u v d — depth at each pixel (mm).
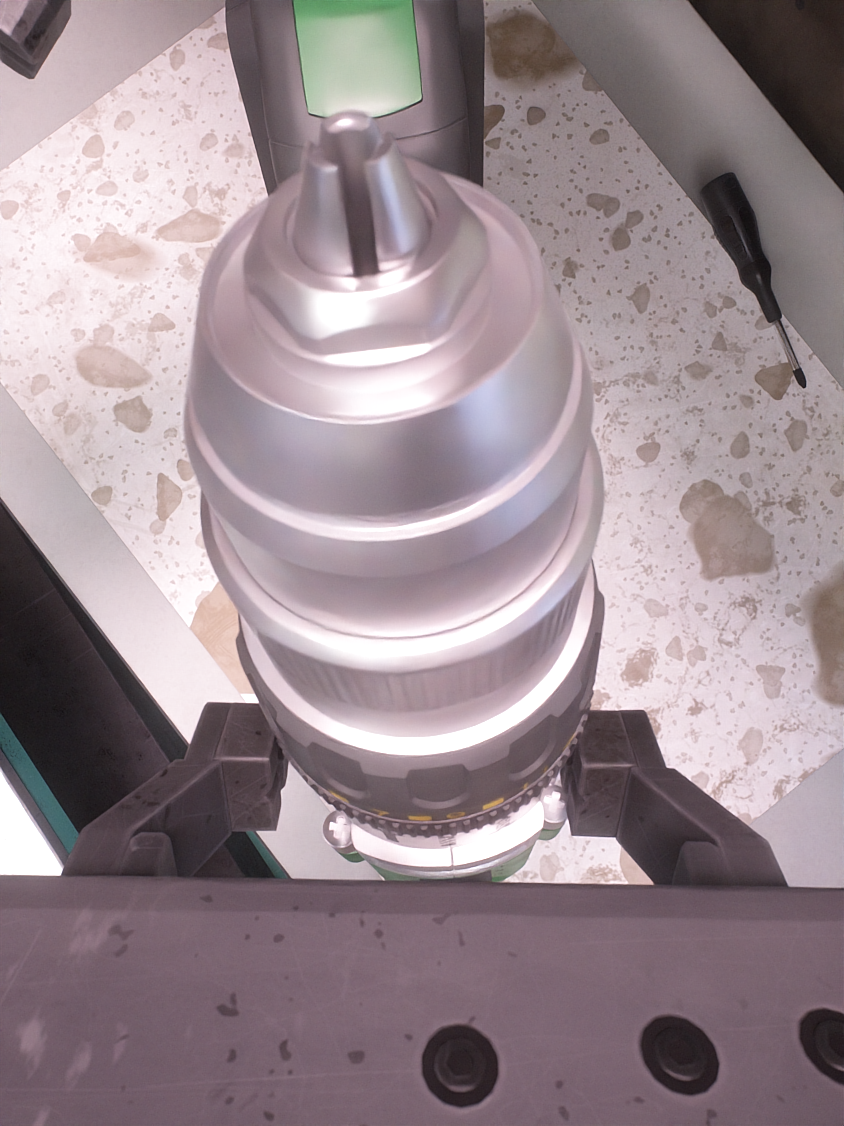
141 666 558
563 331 67
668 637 564
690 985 95
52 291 569
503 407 61
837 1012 93
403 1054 88
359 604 73
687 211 578
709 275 576
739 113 583
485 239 60
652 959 98
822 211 581
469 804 117
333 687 88
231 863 1024
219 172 574
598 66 583
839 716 563
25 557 1038
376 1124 82
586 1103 84
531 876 555
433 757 103
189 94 577
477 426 60
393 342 58
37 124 575
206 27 579
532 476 67
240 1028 90
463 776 108
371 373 59
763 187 581
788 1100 85
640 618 564
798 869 559
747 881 117
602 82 583
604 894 106
